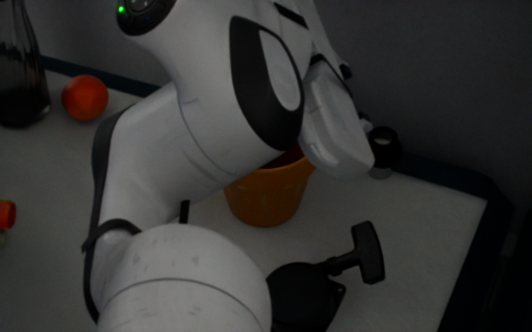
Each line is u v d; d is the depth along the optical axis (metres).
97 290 0.861
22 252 1.520
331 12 1.580
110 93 1.697
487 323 1.919
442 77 1.591
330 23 1.594
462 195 1.573
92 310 0.879
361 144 1.147
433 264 1.502
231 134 0.966
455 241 1.526
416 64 1.591
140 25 0.975
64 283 1.488
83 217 1.555
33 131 1.653
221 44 0.975
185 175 0.995
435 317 1.454
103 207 0.967
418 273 1.493
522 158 1.642
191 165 0.988
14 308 1.465
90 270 0.900
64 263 1.508
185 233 0.813
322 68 1.137
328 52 1.196
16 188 1.588
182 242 0.803
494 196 1.621
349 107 1.169
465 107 1.613
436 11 1.517
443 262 1.505
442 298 1.471
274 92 0.966
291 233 1.535
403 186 1.583
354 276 1.491
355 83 1.654
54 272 1.499
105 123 1.037
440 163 1.618
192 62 0.968
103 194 0.987
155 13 0.969
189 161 0.986
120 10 0.997
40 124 1.661
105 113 1.672
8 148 1.634
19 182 1.595
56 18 1.777
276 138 0.973
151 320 0.749
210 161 0.984
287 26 1.073
